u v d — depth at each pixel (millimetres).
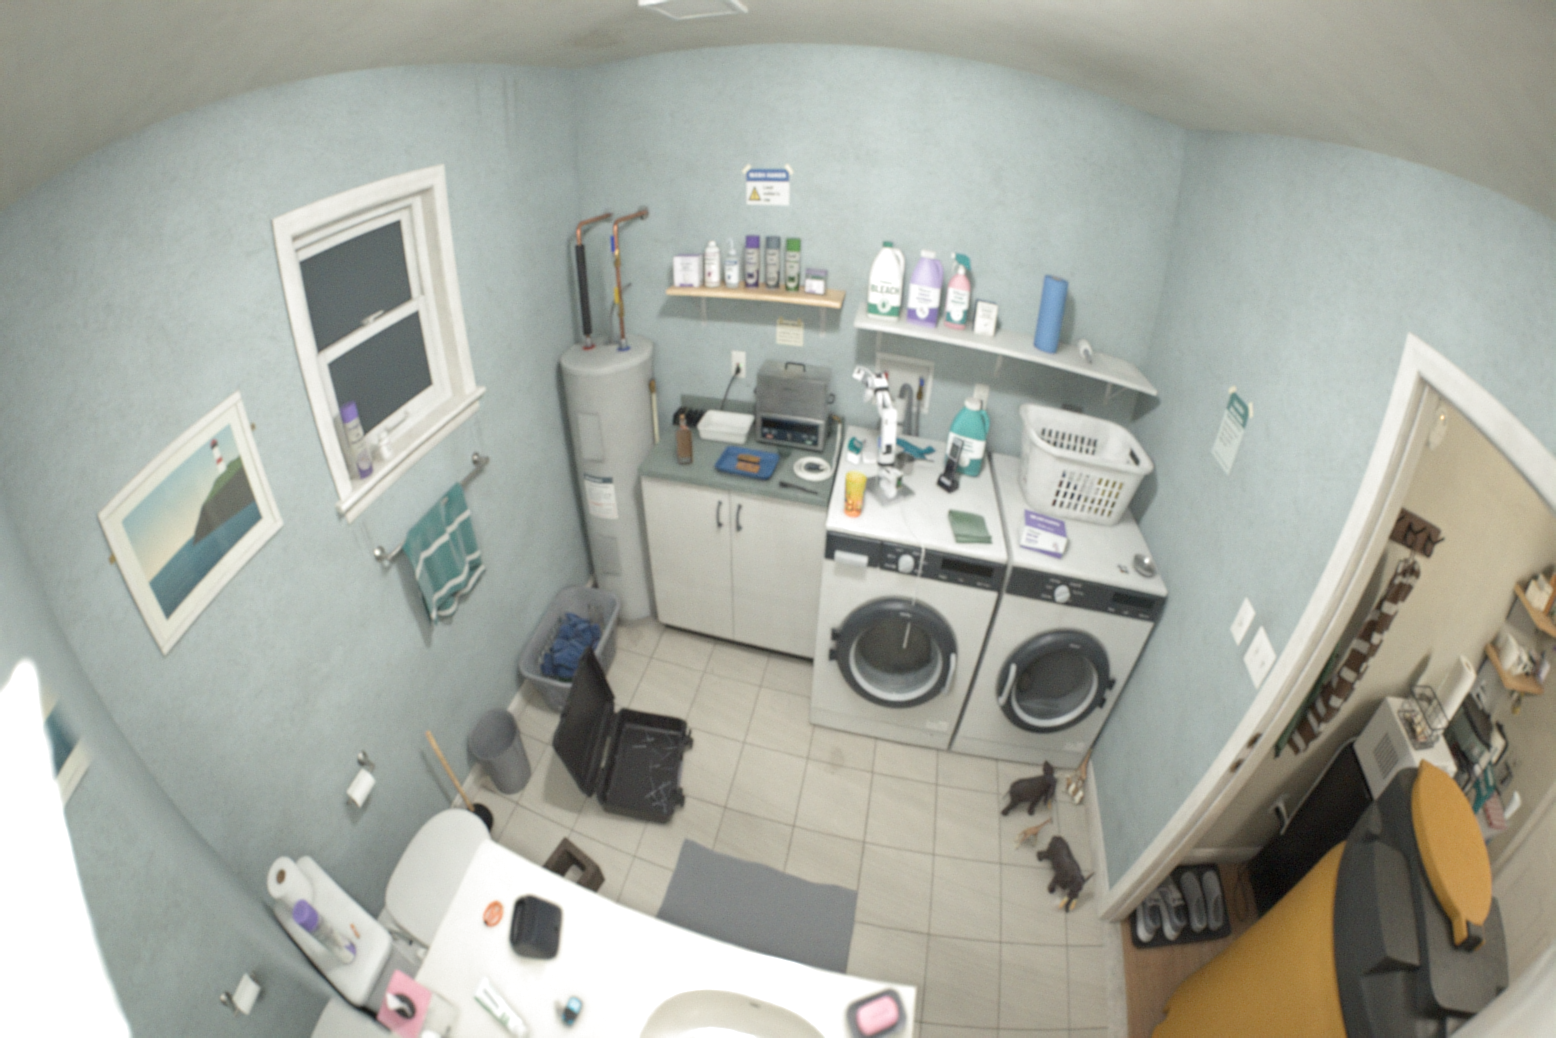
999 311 2095
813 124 1903
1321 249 767
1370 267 584
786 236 2180
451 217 1514
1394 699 956
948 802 2141
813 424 2346
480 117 1497
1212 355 1415
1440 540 676
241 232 741
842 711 2342
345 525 1305
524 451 2243
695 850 1975
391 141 1150
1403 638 924
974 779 2219
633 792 2140
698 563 2507
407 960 980
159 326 564
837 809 2135
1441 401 564
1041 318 1888
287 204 860
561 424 2512
